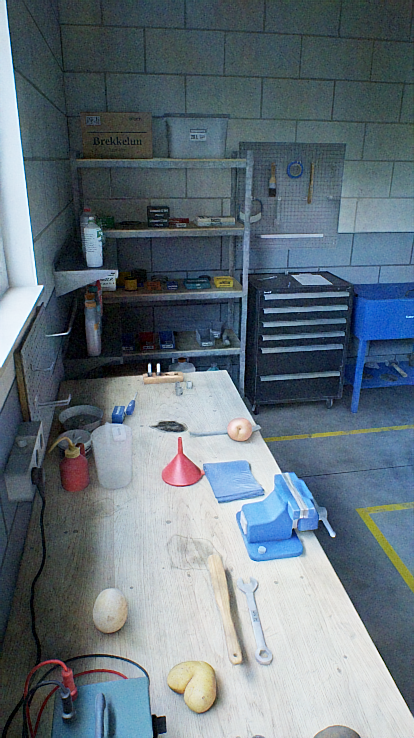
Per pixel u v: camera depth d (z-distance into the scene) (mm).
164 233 3038
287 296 3246
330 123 3357
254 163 3349
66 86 3012
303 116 3311
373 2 3119
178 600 1031
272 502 1188
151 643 937
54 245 2143
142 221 3393
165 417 1765
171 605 1019
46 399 1518
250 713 815
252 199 3437
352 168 3496
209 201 3419
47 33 2278
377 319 3426
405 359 4172
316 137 3376
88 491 1370
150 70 3057
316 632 960
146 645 933
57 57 2695
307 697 840
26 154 1552
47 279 1870
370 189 3575
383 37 3207
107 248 2495
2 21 1319
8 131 1422
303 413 3701
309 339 3429
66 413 1725
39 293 1507
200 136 2938
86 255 2055
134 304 3600
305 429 3483
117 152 2871
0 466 1024
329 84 3262
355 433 3432
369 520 2601
